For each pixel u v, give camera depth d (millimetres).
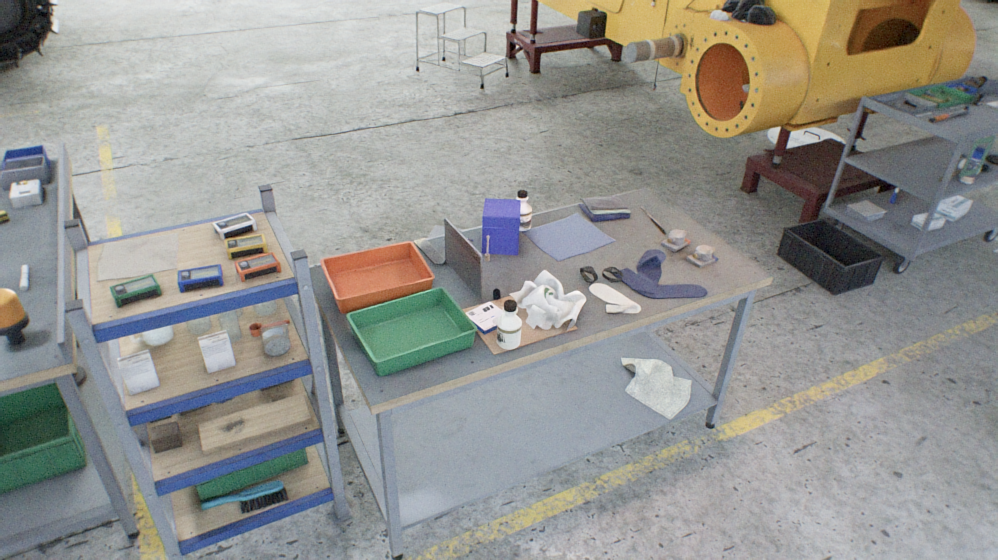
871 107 4028
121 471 2611
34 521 2424
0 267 2468
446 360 2188
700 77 4458
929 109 3960
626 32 5519
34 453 2486
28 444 2695
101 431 2770
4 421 2775
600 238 2825
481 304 2428
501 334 2200
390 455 2215
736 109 4516
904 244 4109
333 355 2781
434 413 2902
